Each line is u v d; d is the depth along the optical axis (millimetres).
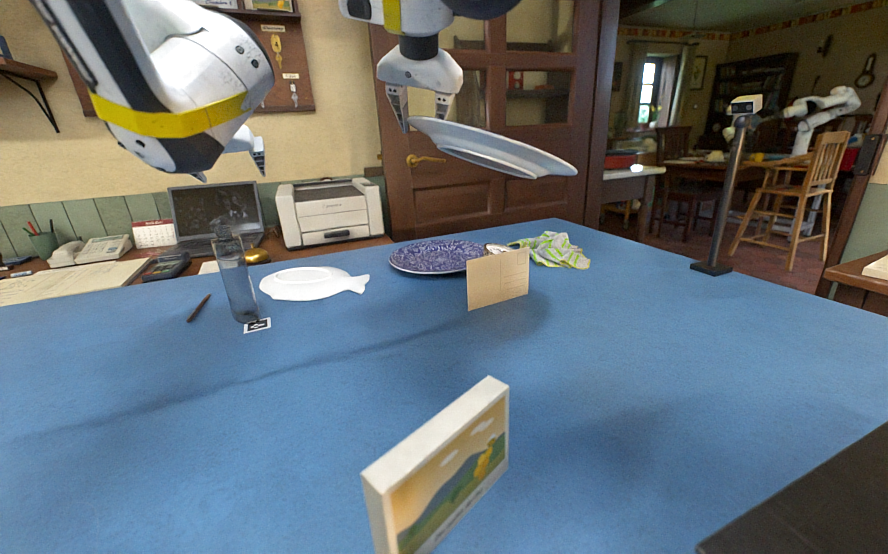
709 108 6754
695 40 6189
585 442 407
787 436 402
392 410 469
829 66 5365
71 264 1265
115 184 1431
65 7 251
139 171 1447
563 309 701
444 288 821
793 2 4897
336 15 1536
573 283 813
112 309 802
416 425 443
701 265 843
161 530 338
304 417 465
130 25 275
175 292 877
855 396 453
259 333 672
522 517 333
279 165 1626
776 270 2812
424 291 811
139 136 336
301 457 407
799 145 3278
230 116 384
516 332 631
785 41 5776
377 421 452
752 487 349
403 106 528
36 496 377
